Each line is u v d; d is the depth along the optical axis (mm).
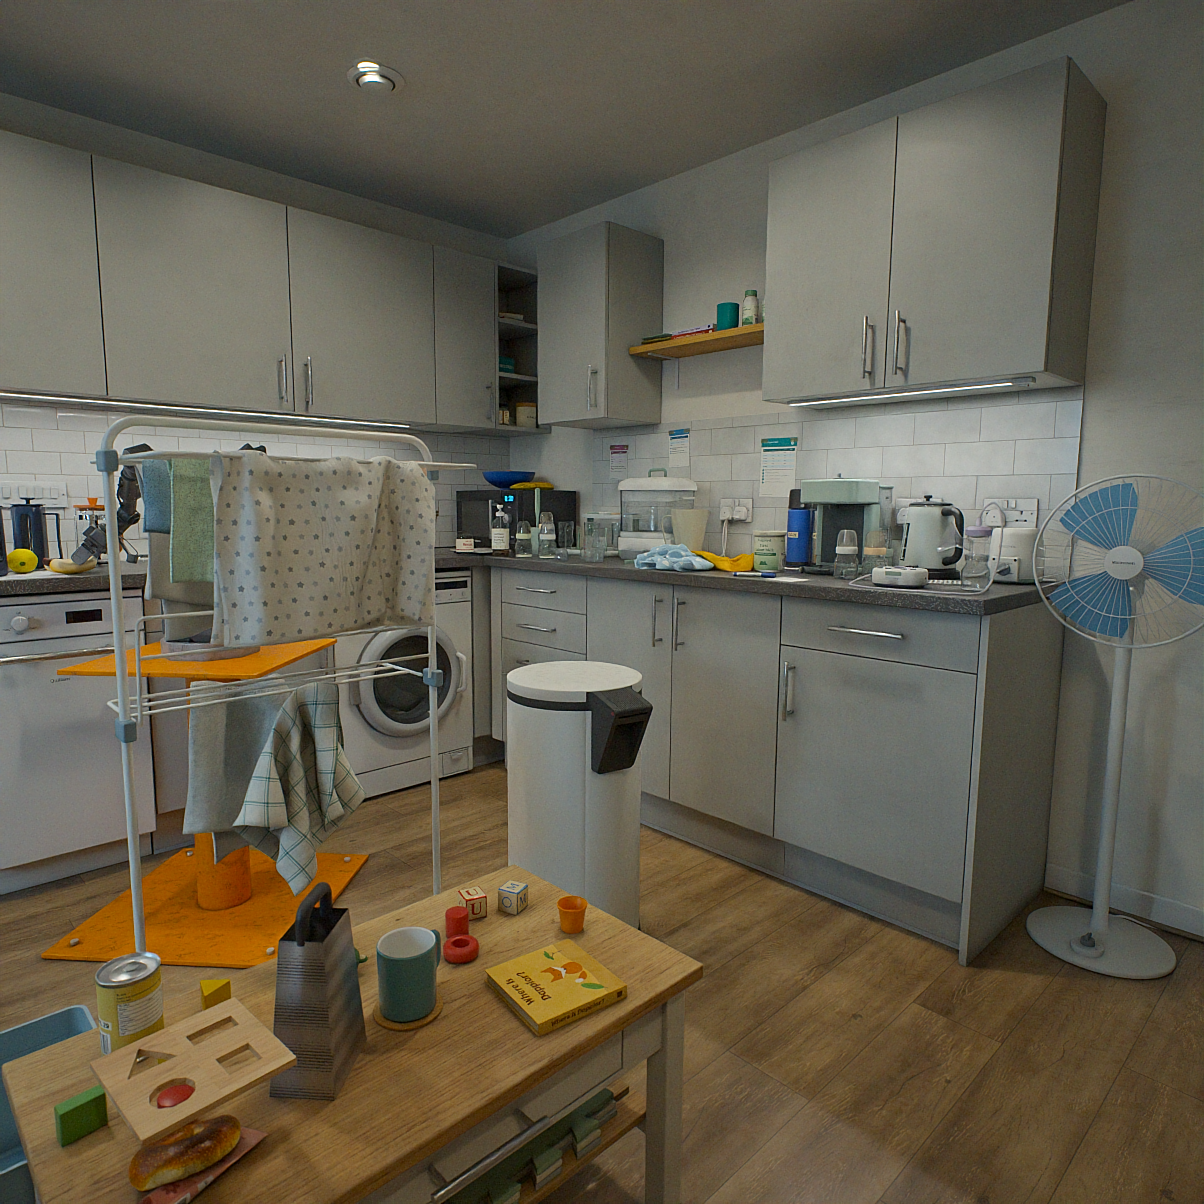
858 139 2223
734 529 3027
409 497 1347
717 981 1877
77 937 2027
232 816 1601
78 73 2385
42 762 2236
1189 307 1984
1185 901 2092
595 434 3528
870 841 2100
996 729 1933
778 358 2464
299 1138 881
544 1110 1049
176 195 2568
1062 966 1945
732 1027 1712
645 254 3103
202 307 2652
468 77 2396
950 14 2076
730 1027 1712
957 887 1942
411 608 1370
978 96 1991
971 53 2255
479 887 1376
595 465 3544
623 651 2708
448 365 3328
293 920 2114
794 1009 1774
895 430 2542
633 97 2509
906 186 2138
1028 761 2127
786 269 2419
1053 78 1871
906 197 2141
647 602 2609
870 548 2214
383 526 1374
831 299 2321
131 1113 756
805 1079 1559
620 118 2647
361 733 2942
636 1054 1173
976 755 1881
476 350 3417
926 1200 1289
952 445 2418
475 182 3182
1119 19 2040
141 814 2426
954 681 1906
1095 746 2214
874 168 2197
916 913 2092
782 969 1927
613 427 3436
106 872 2411
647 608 2612
